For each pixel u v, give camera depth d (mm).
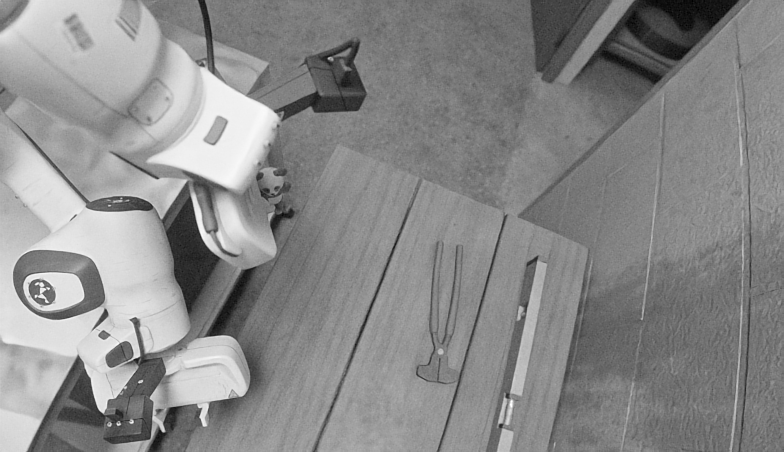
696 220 643
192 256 1268
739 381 454
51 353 658
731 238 554
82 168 782
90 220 436
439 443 731
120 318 467
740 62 653
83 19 188
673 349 586
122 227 443
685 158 729
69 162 781
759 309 464
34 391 632
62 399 664
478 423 752
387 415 734
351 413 725
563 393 833
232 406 699
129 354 463
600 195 1021
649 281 708
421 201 895
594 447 667
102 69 209
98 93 217
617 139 1041
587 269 942
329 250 824
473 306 830
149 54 232
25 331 662
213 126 286
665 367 587
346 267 817
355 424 720
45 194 509
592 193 1070
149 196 785
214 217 320
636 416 604
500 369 794
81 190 766
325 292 794
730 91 660
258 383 719
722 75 695
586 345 824
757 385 426
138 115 250
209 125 288
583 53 2004
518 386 738
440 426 741
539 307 852
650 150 864
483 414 759
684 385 537
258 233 362
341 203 864
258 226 370
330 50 331
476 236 886
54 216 523
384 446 714
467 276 851
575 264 900
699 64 781
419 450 721
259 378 722
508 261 877
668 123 826
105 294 456
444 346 779
